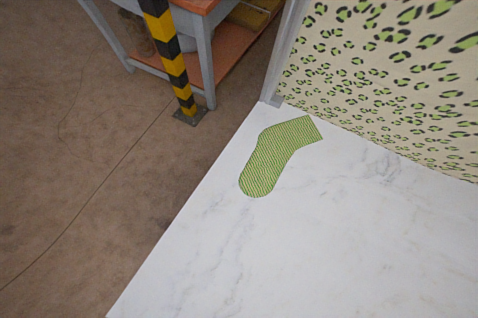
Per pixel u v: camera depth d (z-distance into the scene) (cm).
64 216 128.4
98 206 130.6
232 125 146.9
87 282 119.3
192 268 54.2
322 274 54.4
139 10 91.3
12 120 144.0
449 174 61.6
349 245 56.5
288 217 58.1
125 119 146.2
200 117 147.0
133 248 124.8
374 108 52.0
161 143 142.3
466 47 35.1
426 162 60.9
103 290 118.4
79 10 169.4
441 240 57.5
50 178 134.3
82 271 120.7
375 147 64.1
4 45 158.1
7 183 133.0
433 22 33.5
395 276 54.7
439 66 37.6
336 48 42.4
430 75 39.2
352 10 35.2
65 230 126.2
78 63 157.5
